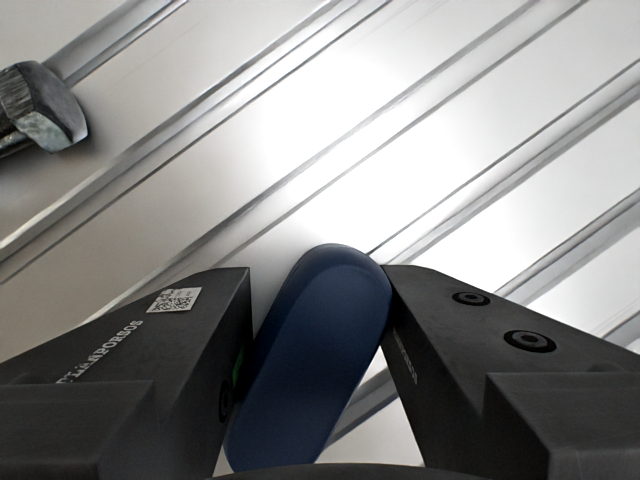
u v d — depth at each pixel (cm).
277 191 13.2
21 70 9.4
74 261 12.0
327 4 11.7
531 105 12.1
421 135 12.1
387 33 11.8
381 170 12.1
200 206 12.0
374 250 12.4
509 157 13.4
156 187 11.9
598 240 13.1
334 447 12.8
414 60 11.9
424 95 13.2
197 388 6.2
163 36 11.5
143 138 11.8
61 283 12.0
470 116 12.1
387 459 12.9
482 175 13.5
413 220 12.3
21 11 11.3
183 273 13.3
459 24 11.8
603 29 12.0
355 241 12.3
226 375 8.3
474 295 8.9
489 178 13.5
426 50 11.9
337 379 9.0
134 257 12.0
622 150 12.3
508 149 12.2
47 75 10.3
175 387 5.5
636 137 12.3
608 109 12.8
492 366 6.0
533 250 12.5
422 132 12.1
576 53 12.0
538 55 12.0
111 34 12.1
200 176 11.9
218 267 12.2
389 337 10.4
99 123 11.7
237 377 9.3
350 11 12.8
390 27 11.8
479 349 6.5
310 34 12.6
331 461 12.8
